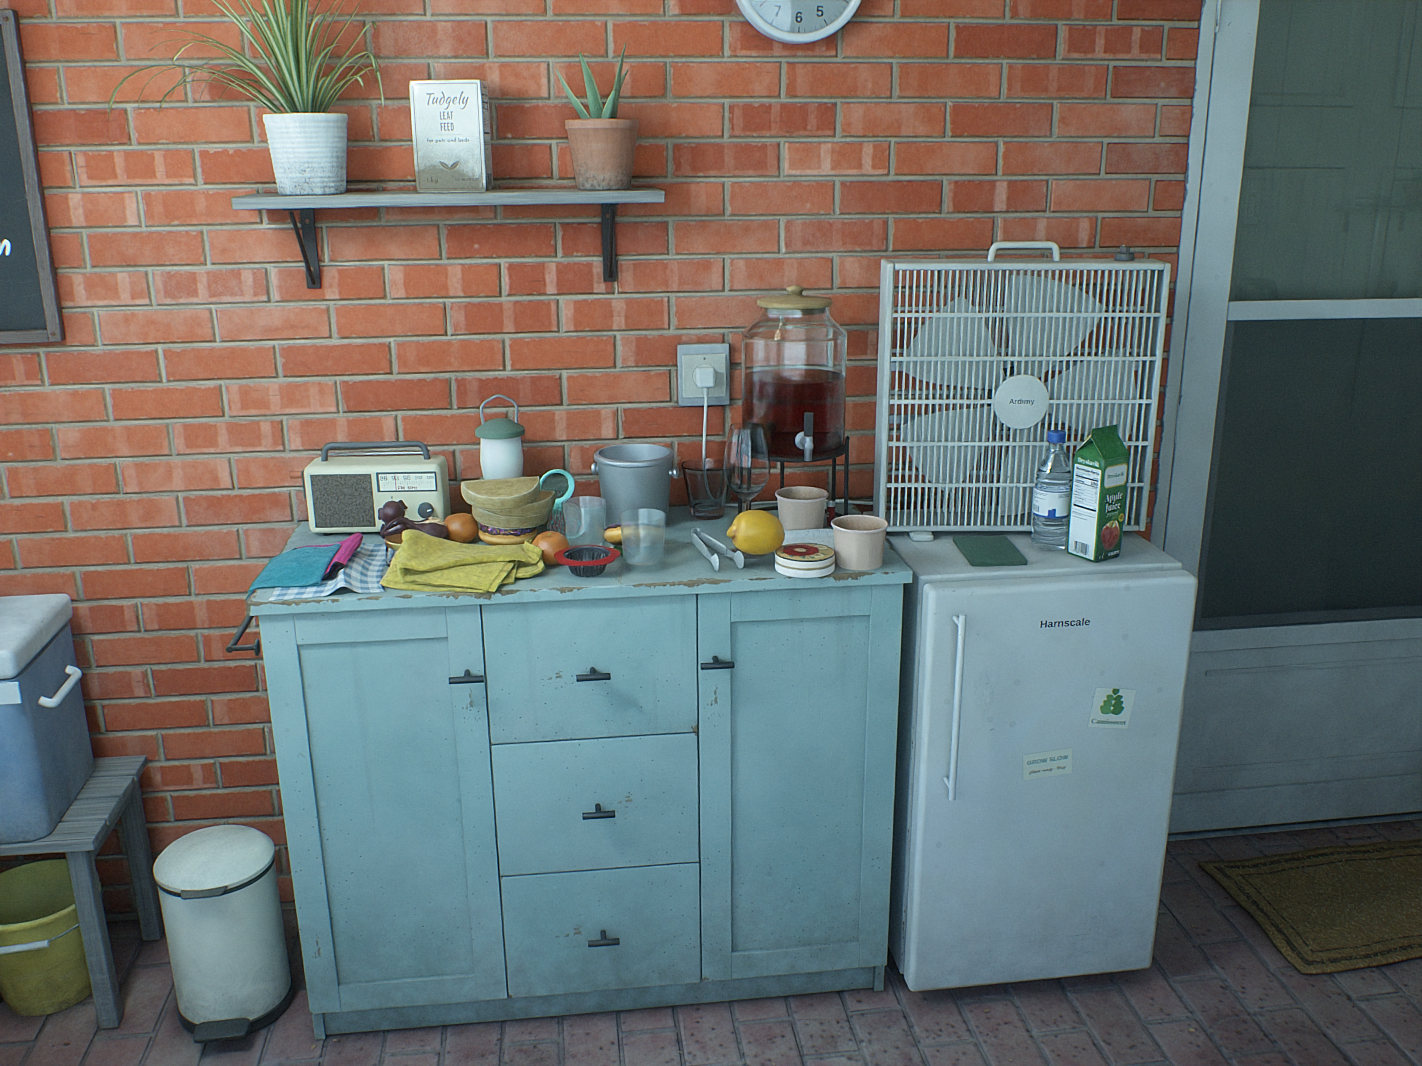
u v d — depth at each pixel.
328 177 2.094
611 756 2.148
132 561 2.398
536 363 2.382
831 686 2.171
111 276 2.236
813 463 2.512
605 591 2.045
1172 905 2.652
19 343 2.249
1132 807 2.261
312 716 2.065
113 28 2.116
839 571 2.105
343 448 2.382
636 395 2.425
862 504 2.552
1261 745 2.867
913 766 2.249
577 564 2.053
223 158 2.202
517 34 2.204
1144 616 2.147
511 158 2.265
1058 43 2.331
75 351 2.267
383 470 2.269
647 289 2.367
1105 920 2.328
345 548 2.105
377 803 2.127
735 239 2.361
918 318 2.318
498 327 2.352
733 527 2.098
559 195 2.122
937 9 2.283
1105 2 2.316
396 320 2.325
